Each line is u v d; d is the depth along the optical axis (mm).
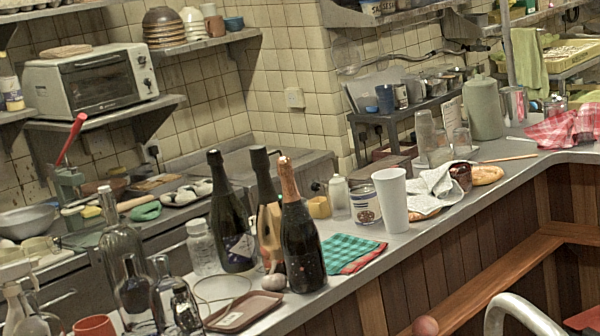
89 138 3300
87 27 3293
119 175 3438
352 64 3709
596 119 2919
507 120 3107
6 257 2641
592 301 3073
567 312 3153
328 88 3675
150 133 3451
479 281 2610
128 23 3439
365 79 3781
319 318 2068
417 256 2388
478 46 4413
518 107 3077
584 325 2549
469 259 2618
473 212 2377
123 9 3417
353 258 2018
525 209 2890
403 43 4059
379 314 2265
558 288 3136
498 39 4325
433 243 2446
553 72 4519
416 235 2166
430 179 2409
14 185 3103
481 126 2950
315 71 3682
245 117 3993
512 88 3162
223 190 1992
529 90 3216
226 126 3903
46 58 2973
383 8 3555
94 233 2899
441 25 4291
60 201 2887
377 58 3858
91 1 3070
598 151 2709
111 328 1695
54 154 3076
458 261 2566
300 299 1867
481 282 2602
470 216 2366
